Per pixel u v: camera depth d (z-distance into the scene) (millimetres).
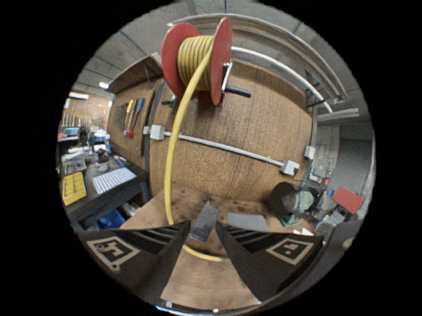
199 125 391
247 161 408
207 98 355
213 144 383
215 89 183
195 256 116
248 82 318
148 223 157
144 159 460
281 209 240
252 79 310
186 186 459
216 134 394
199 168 435
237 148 399
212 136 397
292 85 273
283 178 409
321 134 1282
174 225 60
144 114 359
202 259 111
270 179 417
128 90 350
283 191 272
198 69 87
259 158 380
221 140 398
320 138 1338
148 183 500
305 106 293
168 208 140
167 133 390
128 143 410
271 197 339
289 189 241
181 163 438
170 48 63
